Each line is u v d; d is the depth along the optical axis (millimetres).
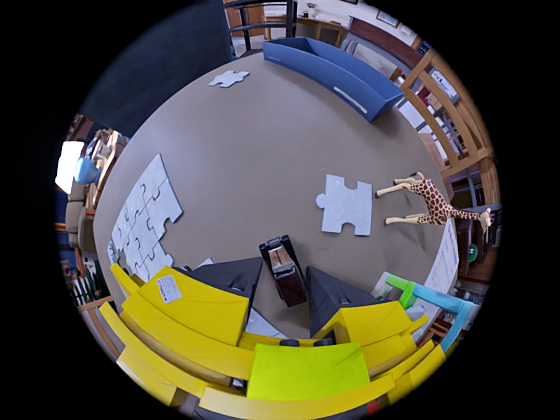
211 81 145
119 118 172
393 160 125
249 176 123
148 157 130
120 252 113
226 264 73
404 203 119
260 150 126
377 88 131
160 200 119
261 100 135
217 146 127
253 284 58
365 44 300
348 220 115
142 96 200
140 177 123
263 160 124
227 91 139
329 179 119
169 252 115
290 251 100
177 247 116
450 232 110
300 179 122
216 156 126
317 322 56
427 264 108
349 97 123
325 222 115
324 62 97
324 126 129
